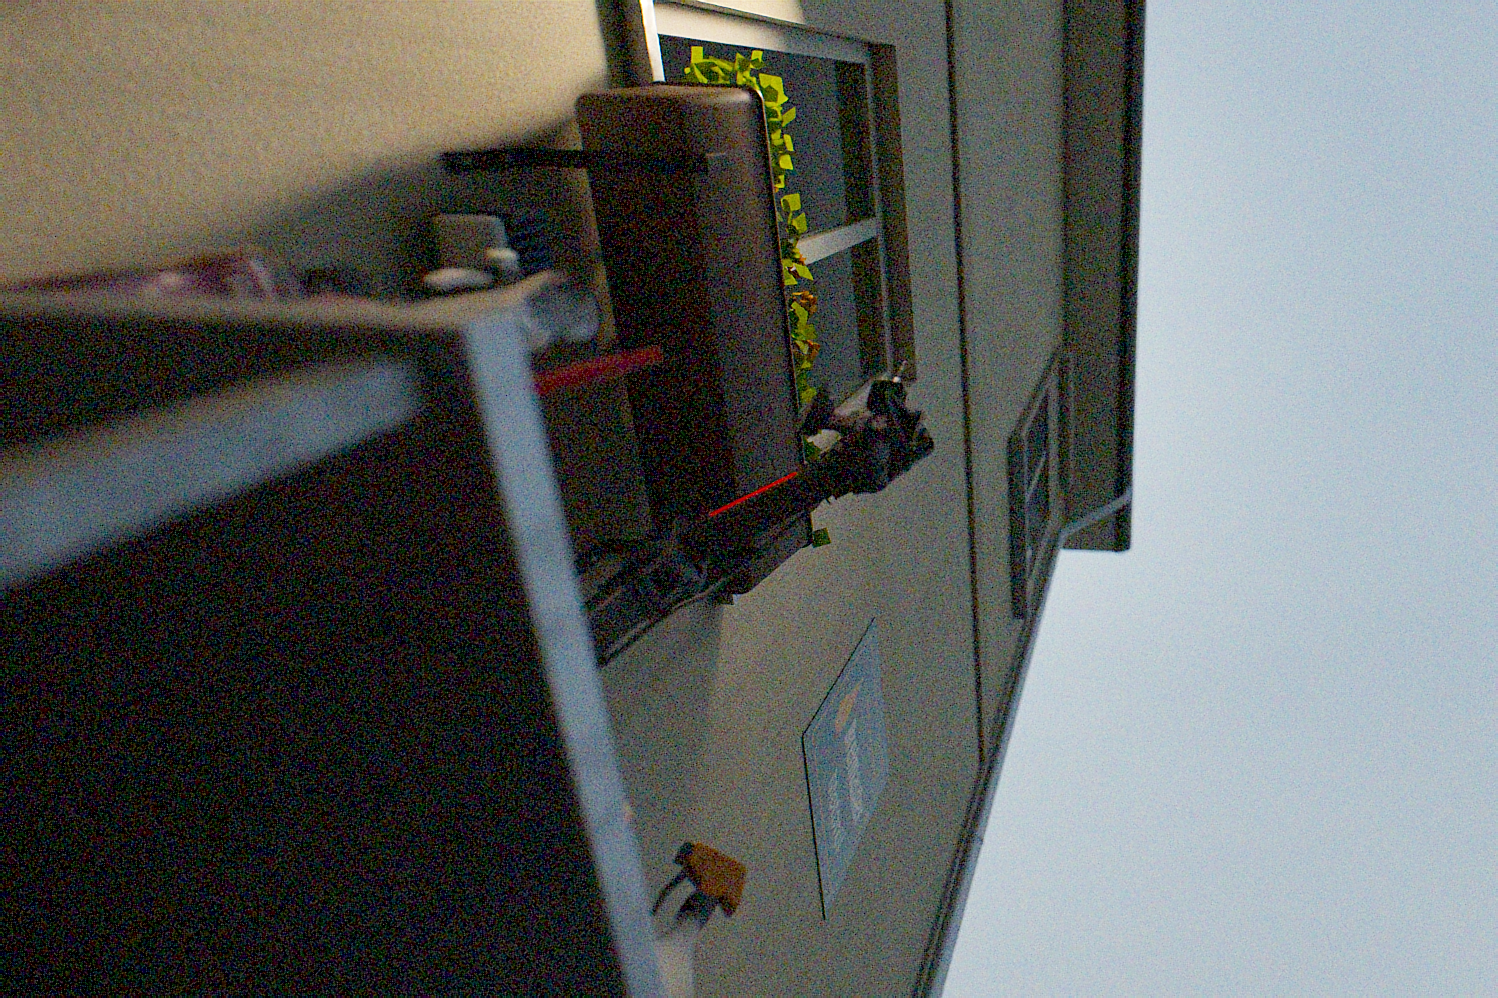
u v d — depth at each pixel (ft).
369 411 1.016
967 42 8.700
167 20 1.834
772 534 3.434
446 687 1.270
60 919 1.454
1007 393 11.654
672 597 2.710
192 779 1.342
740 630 4.463
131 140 1.780
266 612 1.232
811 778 5.445
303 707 1.289
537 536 1.229
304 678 1.270
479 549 1.188
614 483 3.390
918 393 7.484
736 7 4.170
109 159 1.744
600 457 3.300
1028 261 12.920
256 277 1.757
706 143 2.953
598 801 1.389
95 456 0.765
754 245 3.289
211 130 1.926
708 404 3.151
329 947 1.461
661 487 3.271
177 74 1.857
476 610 1.222
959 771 9.675
